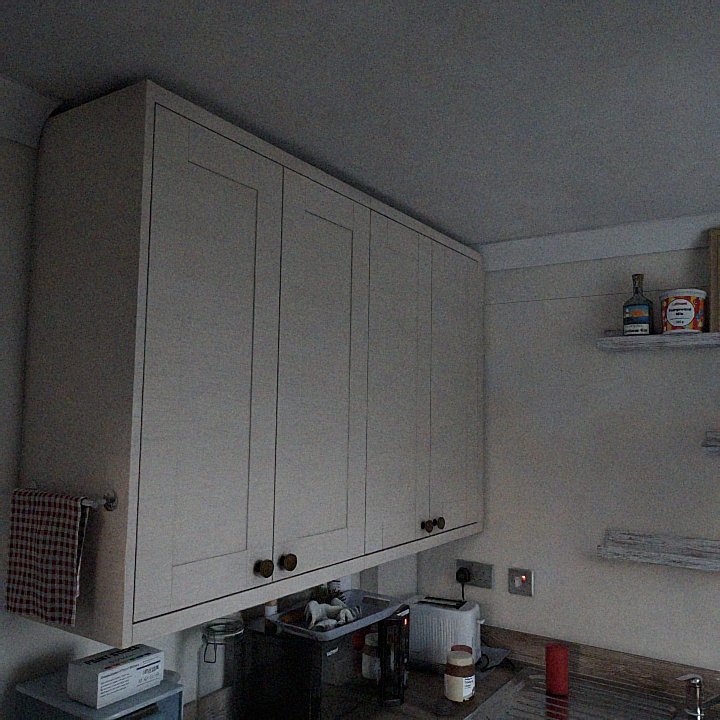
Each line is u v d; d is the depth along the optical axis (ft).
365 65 3.911
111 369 3.922
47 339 4.309
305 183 5.178
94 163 4.170
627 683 6.787
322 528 5.251
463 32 3.559
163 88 4.051
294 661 5.413
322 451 5.281
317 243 5.306
